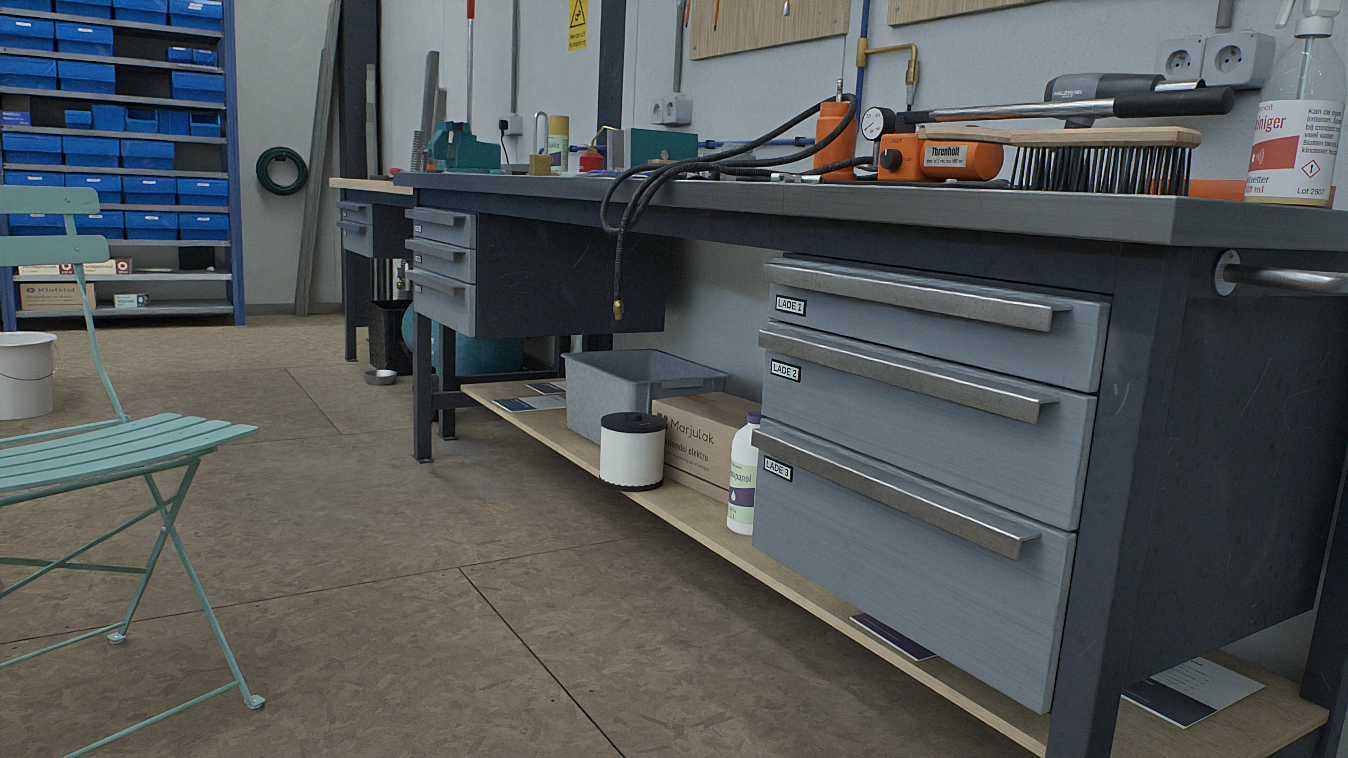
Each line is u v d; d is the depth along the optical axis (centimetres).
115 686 151.9
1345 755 129.8
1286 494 110.1
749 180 141.9
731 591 202.6
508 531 230.8
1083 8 158.4
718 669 168.8
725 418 194.6
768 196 117.4
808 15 217.4
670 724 150.4
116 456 133.2
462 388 289.1
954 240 99.3
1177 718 116.4
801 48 223.0
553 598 194.5
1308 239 85.1
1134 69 151.2
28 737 136.7
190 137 482.7
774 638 181.9
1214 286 84.5
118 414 154.1
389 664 164.2
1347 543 117.9
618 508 251.8
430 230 254.9
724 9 246.2
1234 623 109.5
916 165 120.7
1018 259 92.4
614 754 141.5
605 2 306.2
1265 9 133.2
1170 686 124.4
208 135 489.4
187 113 484.0
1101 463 84.9
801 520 122.0
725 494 190.5
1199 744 111.4
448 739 143.0
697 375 236.6
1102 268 84.5
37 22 438.7
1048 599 89.6
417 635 175.4
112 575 193.2
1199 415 95.6
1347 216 88.4
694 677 165.6
